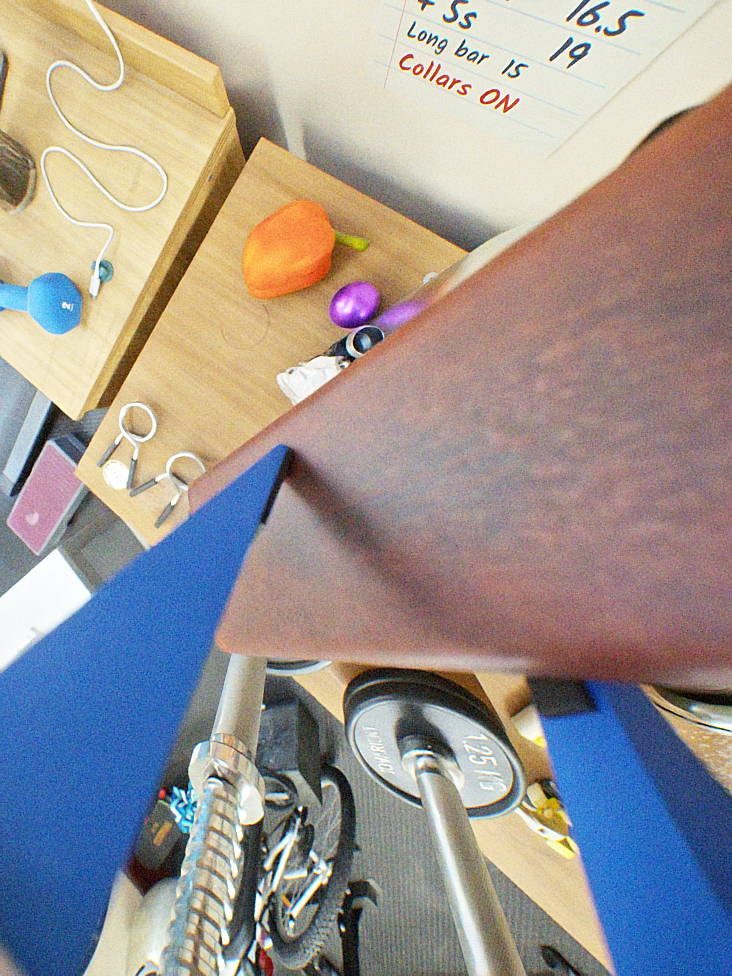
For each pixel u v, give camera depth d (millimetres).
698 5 126
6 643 756
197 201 360
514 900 1251
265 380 366
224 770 168
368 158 320
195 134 319
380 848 1449
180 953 118
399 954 1548
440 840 220
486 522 53
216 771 170
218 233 350
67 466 1419
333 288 319
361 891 1508
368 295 277
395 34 203
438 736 266
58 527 1566
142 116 335
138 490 466
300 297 332
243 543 59
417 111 242
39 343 464
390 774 293
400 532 64
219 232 349
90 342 428
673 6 130
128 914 1974
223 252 352
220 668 1586
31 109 384
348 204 298
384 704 276
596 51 155
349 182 375
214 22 289
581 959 1199
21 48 372
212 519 62
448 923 1396
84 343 432
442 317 61
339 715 428
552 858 360
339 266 312
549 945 1237
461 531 55
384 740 287
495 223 292
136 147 345
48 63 363
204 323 379
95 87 348
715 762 285
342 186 297
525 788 246
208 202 378
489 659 52
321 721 1419
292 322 341
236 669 228
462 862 207
